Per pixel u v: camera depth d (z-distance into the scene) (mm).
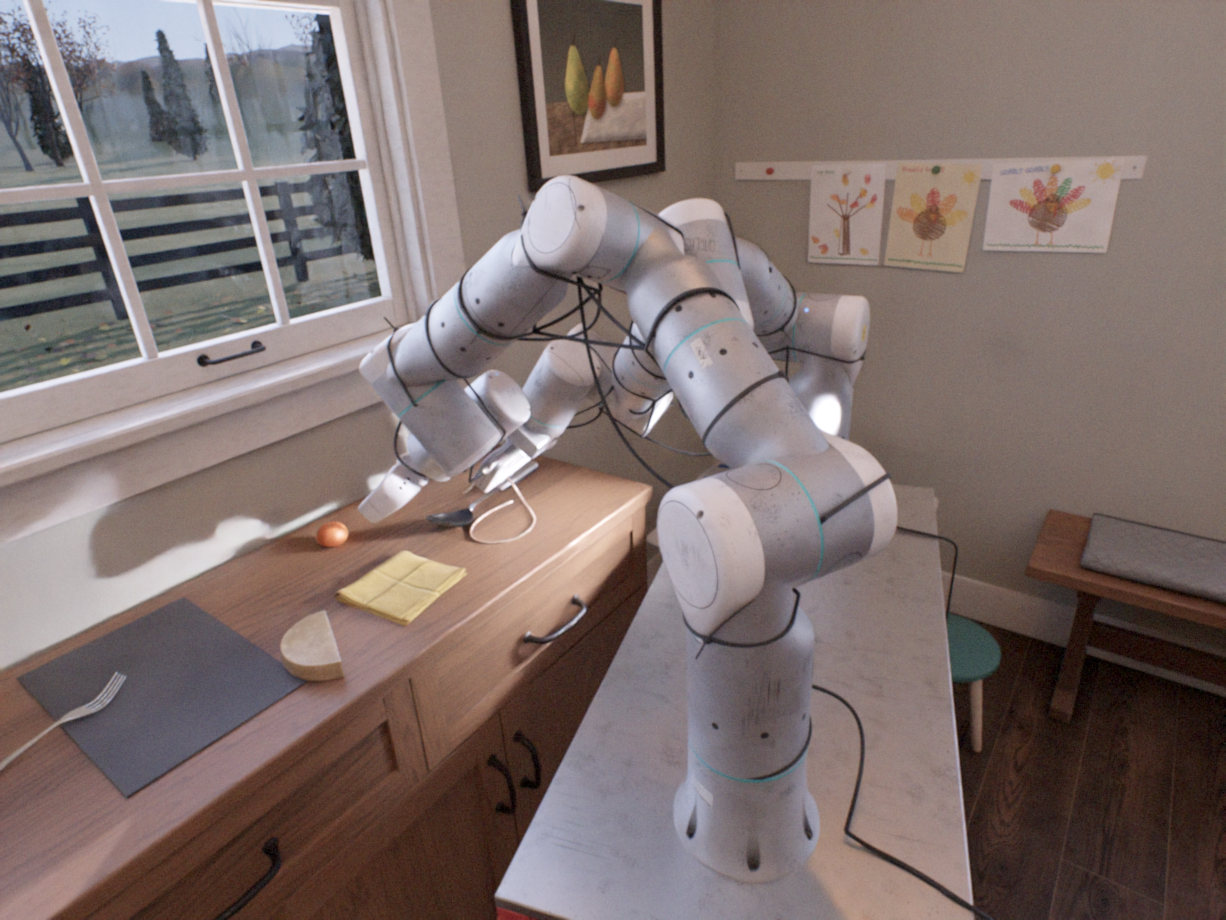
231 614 1167
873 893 750
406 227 1521
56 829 822
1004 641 2303
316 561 1296
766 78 2190
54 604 1123
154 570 1229
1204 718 1994
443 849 1224
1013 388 2100
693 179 2303
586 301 902
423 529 1378
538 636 1270
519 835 1382
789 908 740
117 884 775
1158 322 1853
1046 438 2097
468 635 1154
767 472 665
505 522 1386
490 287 899
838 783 871
